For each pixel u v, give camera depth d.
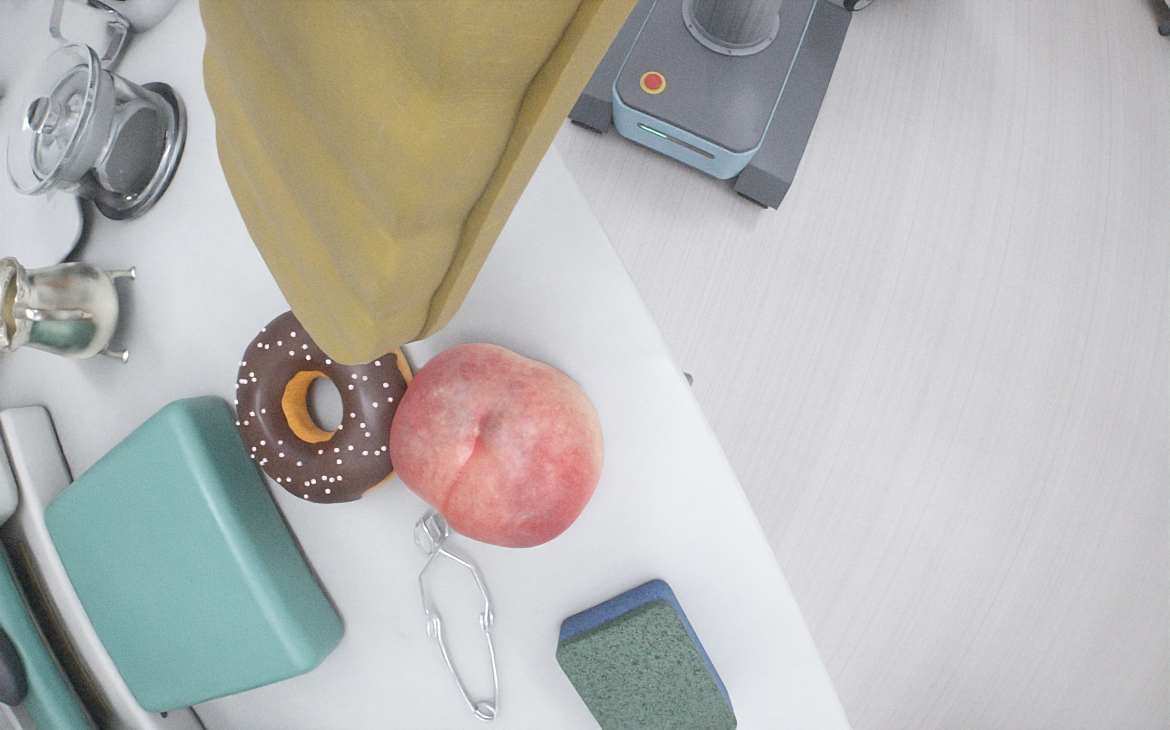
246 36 0.075
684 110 0.900
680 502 0.261
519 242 0.268
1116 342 1.008
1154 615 0.967
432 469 0.196
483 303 0.270
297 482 0.241
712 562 0.260
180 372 0.291
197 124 0.289
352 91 0.055
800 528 1.120
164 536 0.240
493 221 0.074
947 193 1.069
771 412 1.125
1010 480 1.057
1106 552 1.009
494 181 0.067
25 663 0.200
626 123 0.991
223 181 0.287
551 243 0.266
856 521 1.105
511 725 0.272
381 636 0.279
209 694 0.242
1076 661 1.014
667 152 1.042
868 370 1.100
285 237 0.101
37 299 0.215
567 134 1.163
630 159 1.149
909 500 1.090
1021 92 1.031
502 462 0.189
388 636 0.279
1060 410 1.037
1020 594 1.049
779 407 1.123
